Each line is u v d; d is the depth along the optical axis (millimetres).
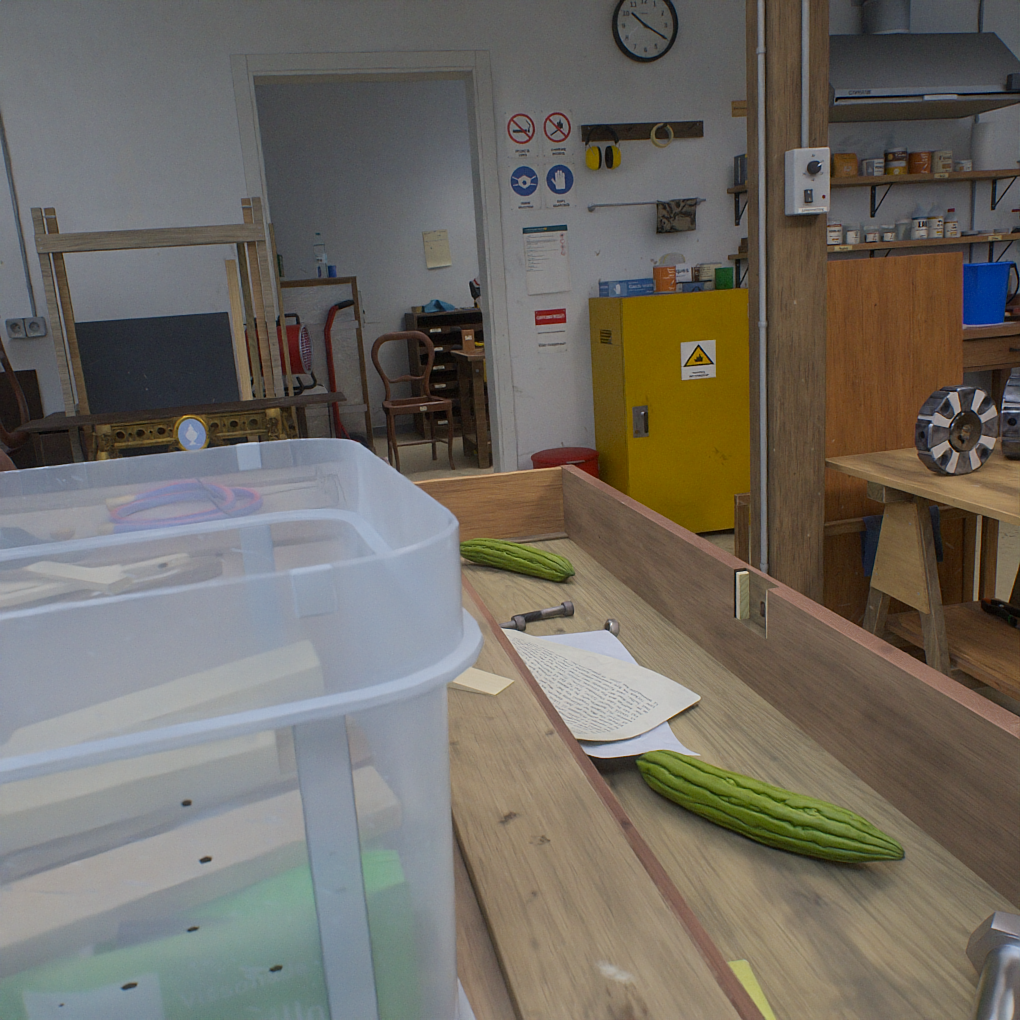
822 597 2442
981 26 4593
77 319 3969
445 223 7919
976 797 568
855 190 4644
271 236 3646
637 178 4385
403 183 7775
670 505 4260
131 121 3859
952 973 496
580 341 4487
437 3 4029
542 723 521
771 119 2153
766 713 799
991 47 4338
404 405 6253
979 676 2171
